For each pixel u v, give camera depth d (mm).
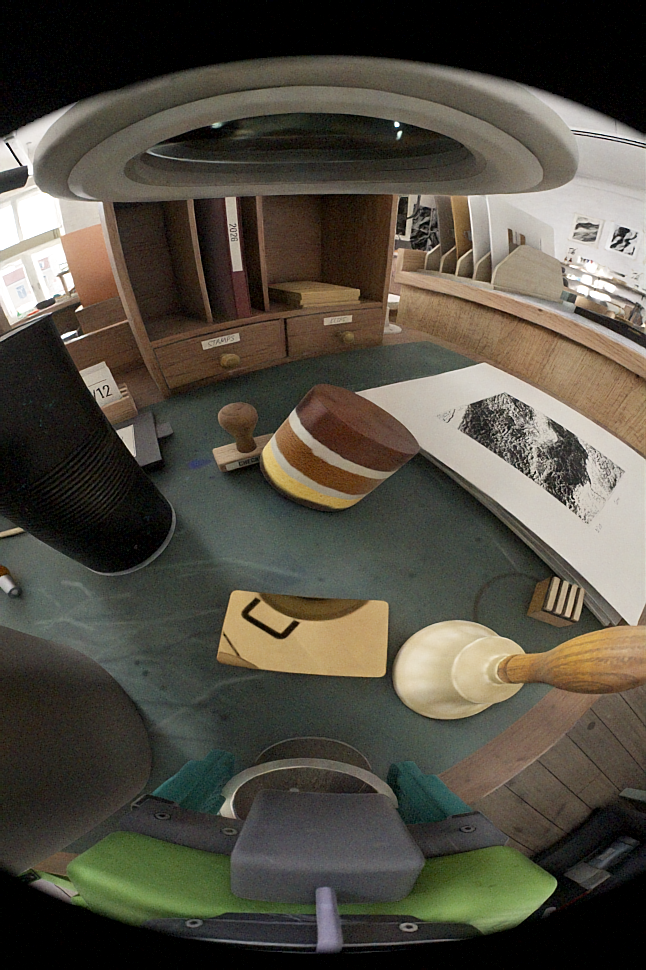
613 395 356
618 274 2092
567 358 389
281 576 210
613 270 2102
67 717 72
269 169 66
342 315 387
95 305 484
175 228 213
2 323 249
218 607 194
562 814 285
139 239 235
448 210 347
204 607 193
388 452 174
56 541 145
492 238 331
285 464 194
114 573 201
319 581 208
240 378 391
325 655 166
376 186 81
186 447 297
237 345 354
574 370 393
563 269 930
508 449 278
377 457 176
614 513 226
